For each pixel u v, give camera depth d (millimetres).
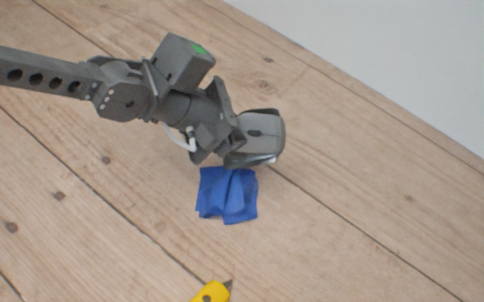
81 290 748
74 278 759
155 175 922
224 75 1144
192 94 759
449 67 1053
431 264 885
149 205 876
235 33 1262
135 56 1141
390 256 884
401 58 1116
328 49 1228
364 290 829
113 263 789
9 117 957
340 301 809
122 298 752
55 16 1200
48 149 920
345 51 1200
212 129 772
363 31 1144
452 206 989
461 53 1021
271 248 858
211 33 1246
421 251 902
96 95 646
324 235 893
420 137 1114
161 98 708
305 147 1033
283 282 817
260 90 1129
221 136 761
